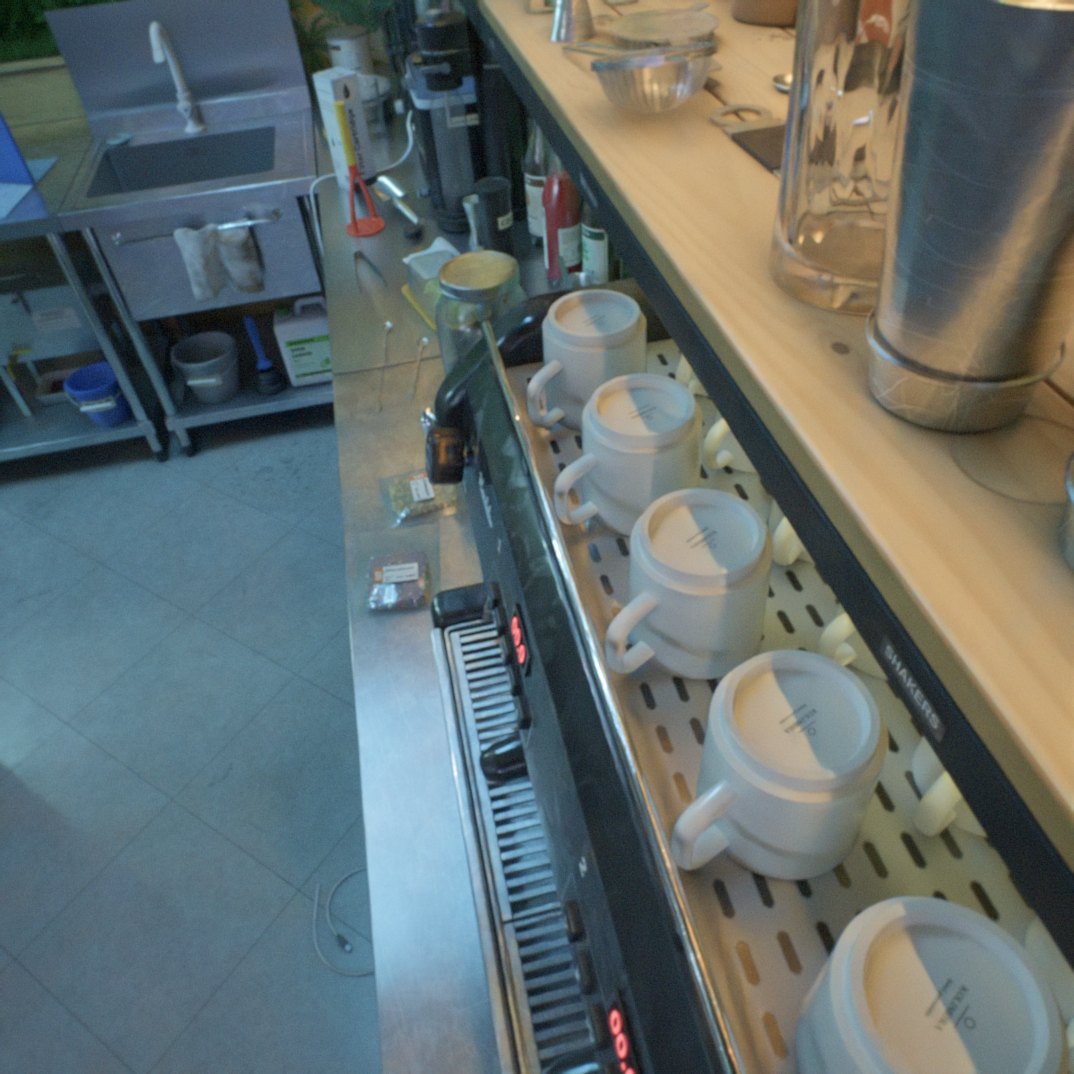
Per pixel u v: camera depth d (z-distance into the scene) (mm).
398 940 842
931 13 233
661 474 491
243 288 2389
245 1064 1531
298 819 1867
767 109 553
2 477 2820
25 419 2772
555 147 636
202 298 2384
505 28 749
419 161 2309
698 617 412
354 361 1609
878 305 309
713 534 426
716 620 413
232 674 2167
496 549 575
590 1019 389
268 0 2509
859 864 371
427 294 1750
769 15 687
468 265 1277
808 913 358
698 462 510
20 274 2596
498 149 1879
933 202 260
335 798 1898
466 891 873
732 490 549
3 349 2621
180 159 2634
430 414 1343
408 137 2446
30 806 1934
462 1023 785
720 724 350
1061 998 318
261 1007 1598
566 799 430
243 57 2594
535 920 647
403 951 834
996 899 357
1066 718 225
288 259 2429
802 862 356
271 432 2901
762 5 685
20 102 2566
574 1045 586
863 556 286
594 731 415
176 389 2840
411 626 1132
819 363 350
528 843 741
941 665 252
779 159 491
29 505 2706
